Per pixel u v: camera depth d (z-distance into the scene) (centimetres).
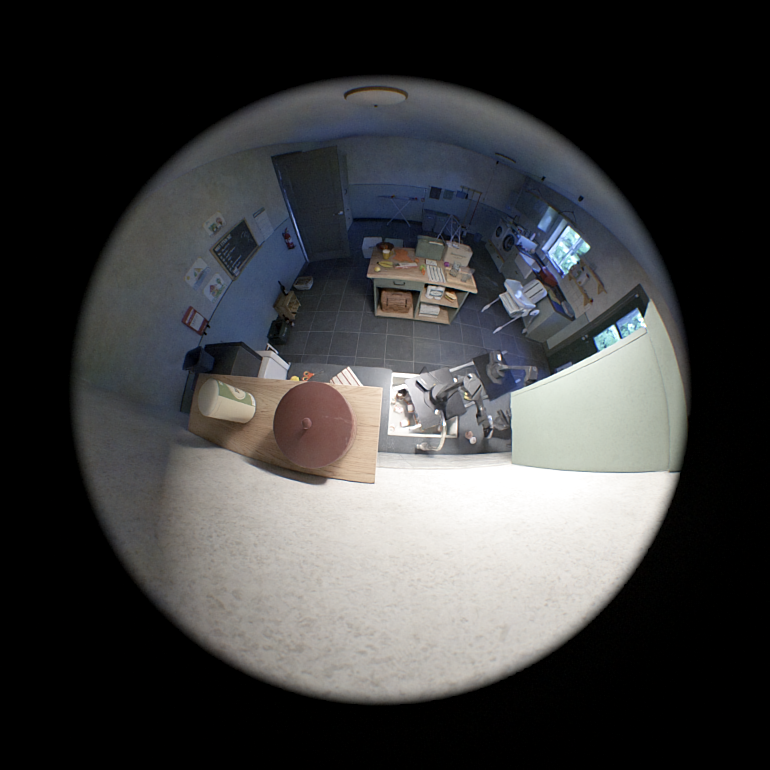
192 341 95.4
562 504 14.0
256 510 15.3
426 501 28.1
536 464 44.9
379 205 302.4
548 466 38.7
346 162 167.3
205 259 79.0
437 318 237.4
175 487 9.7
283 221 166.7
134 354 35.3
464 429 117.2
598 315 104.8
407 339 238.9
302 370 128.3
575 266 112.7
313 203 166.6
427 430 139.1
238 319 154.7
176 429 34.6
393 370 226.0
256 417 42.4
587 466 22.4
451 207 275.3
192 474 15.5
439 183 213.4
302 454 32.3
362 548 13.1
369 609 5.2
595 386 23.8
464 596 5.6
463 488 35.0
